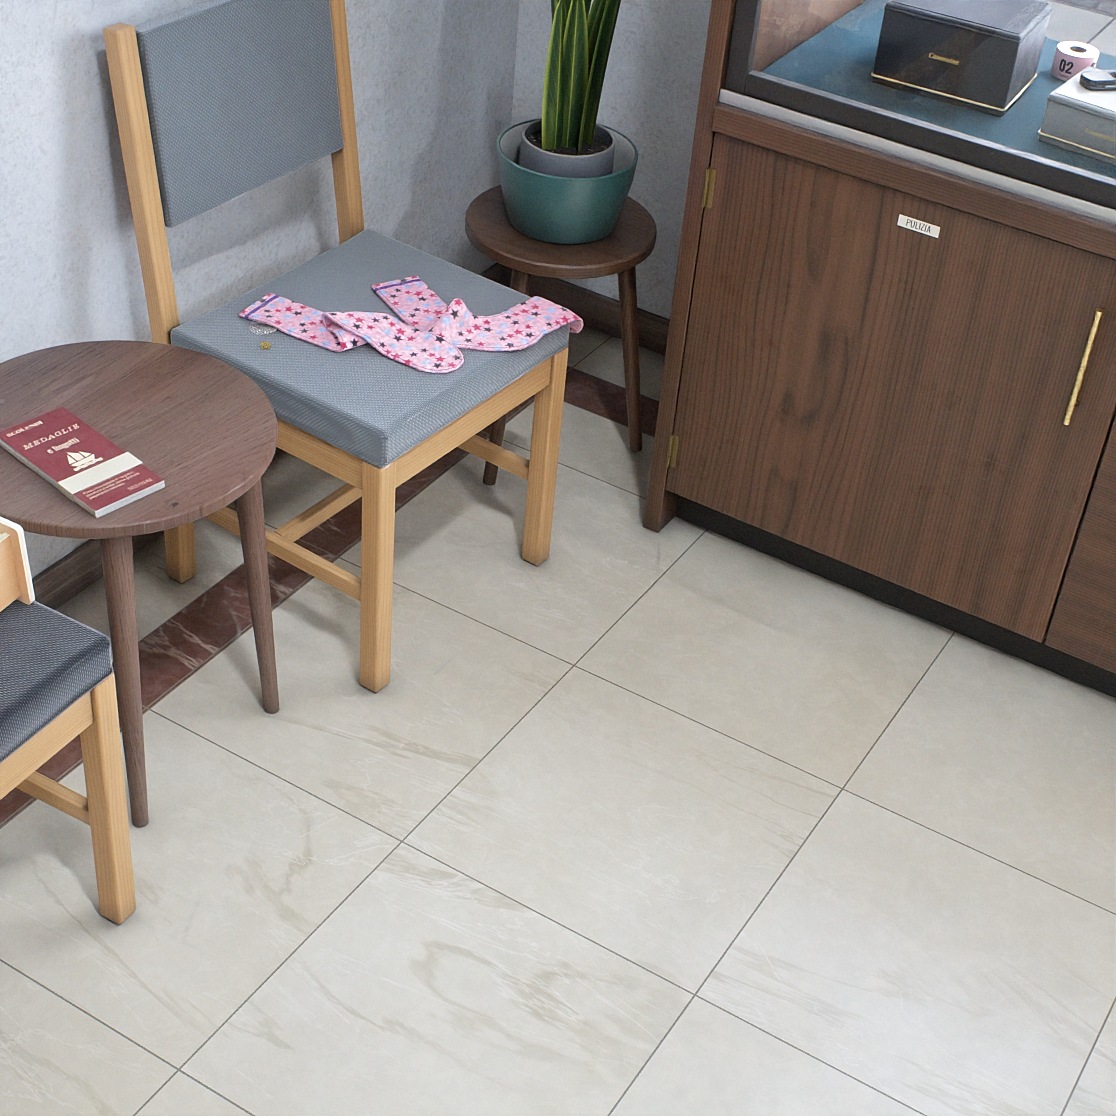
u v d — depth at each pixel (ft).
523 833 8.050
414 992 7.307
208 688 8.639
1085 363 7.934
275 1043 7.058
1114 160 8.121
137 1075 6.893
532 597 9.382
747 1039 7.251
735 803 8.304
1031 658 9.253
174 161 8.052
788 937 7.692
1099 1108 7.120
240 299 8.587
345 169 9.045
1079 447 8.293
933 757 8.655
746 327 8.934
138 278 8.653
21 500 6.979
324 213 9.804
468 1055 7.084
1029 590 8.818
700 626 9.302
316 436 8.048
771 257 8.660
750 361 9.022
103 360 7.814
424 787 8.229
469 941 7.538
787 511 9.362
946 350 8.409
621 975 7.459
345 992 7.279
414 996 7.291
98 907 7.526
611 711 8.734
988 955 7.700
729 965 7.545
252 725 8.462
